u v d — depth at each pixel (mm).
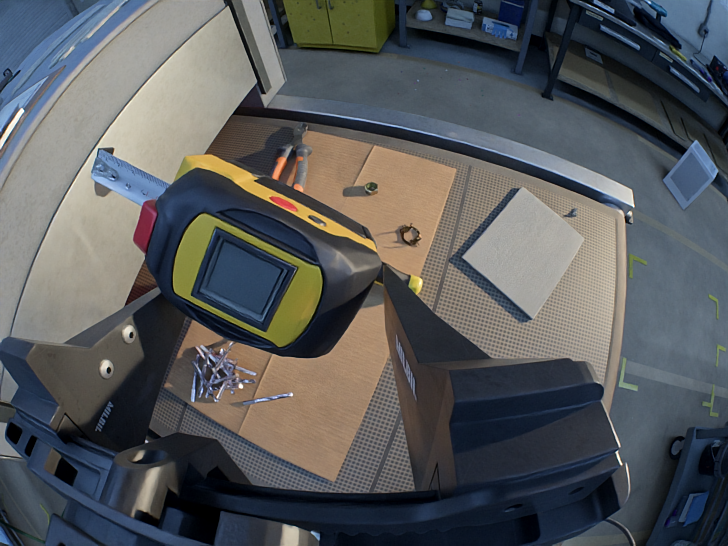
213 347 472
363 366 446
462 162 551
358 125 605
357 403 430
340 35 1822
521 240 485
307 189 551
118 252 381
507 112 1685
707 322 1131
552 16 1595
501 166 543
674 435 974
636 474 958
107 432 77
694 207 1379
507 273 469
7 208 193
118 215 364
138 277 531
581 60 1609
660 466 935
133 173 132
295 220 96
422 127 570
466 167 547
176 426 436
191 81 399
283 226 94
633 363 1152
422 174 543
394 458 403
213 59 419
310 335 103
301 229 94
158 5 271
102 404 78
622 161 1526
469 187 532
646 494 898
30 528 917
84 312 338
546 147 1581
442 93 1765
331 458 406
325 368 450
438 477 54
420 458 76
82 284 328
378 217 521
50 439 57
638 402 1085
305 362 454
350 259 100
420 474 77
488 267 475
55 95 199
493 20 1685
